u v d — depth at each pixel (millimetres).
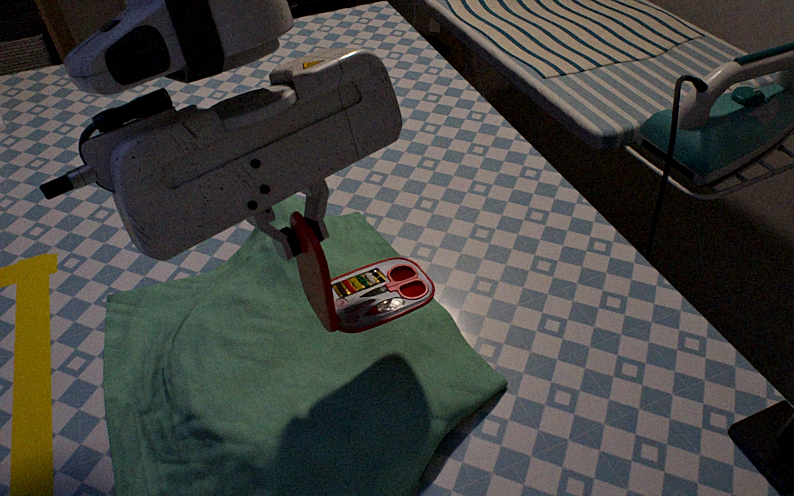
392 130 442
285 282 575
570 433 513
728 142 788
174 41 323
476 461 497
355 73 409
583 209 715
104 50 308
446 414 498
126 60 315
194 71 334
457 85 922
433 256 665
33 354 582
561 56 1031
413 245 678
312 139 407
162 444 491
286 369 525
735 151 800
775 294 1291
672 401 532
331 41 1033
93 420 531
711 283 1454
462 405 510
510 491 479
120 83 318
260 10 338
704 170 785
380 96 426
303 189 415
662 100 928
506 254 665
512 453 501
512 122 2102
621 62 1013
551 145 1918
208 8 323
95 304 626
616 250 665
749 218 1294
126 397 541
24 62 2213
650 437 509
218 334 535
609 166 1681
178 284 642
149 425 508
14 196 754
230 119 365
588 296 620
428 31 2141
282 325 550
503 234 687
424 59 982
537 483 483
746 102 814
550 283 633
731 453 497
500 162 783
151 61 322
